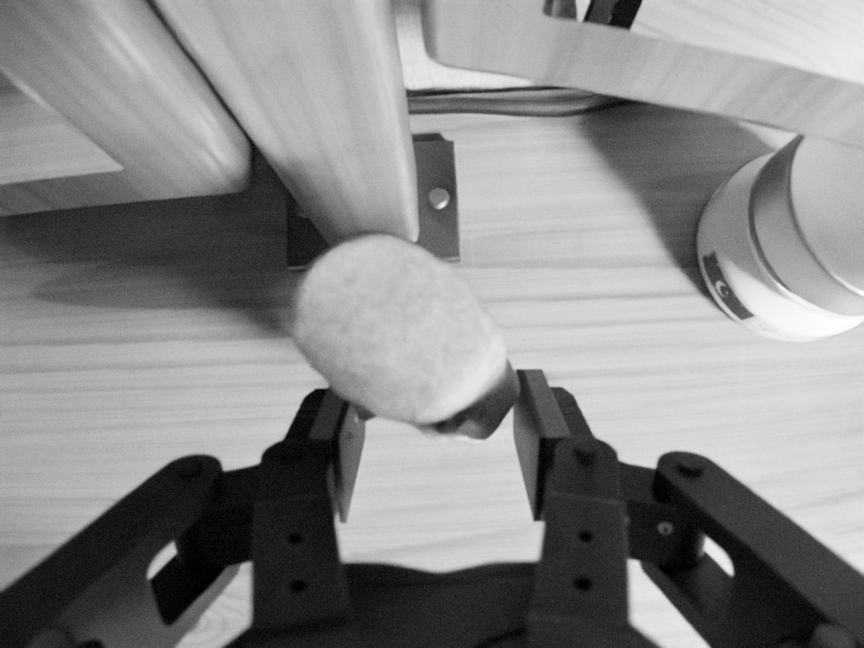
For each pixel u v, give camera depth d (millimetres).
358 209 150
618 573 68
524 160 194
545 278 187
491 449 178
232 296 189
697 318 184
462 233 191
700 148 194
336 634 57
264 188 195
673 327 183
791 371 180
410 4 161
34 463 181
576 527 77
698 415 178
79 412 183
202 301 189
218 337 187
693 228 189
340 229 165
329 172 126
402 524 175
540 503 117
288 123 103
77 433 182
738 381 180
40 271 192
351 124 105
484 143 196
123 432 182
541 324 185
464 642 66
